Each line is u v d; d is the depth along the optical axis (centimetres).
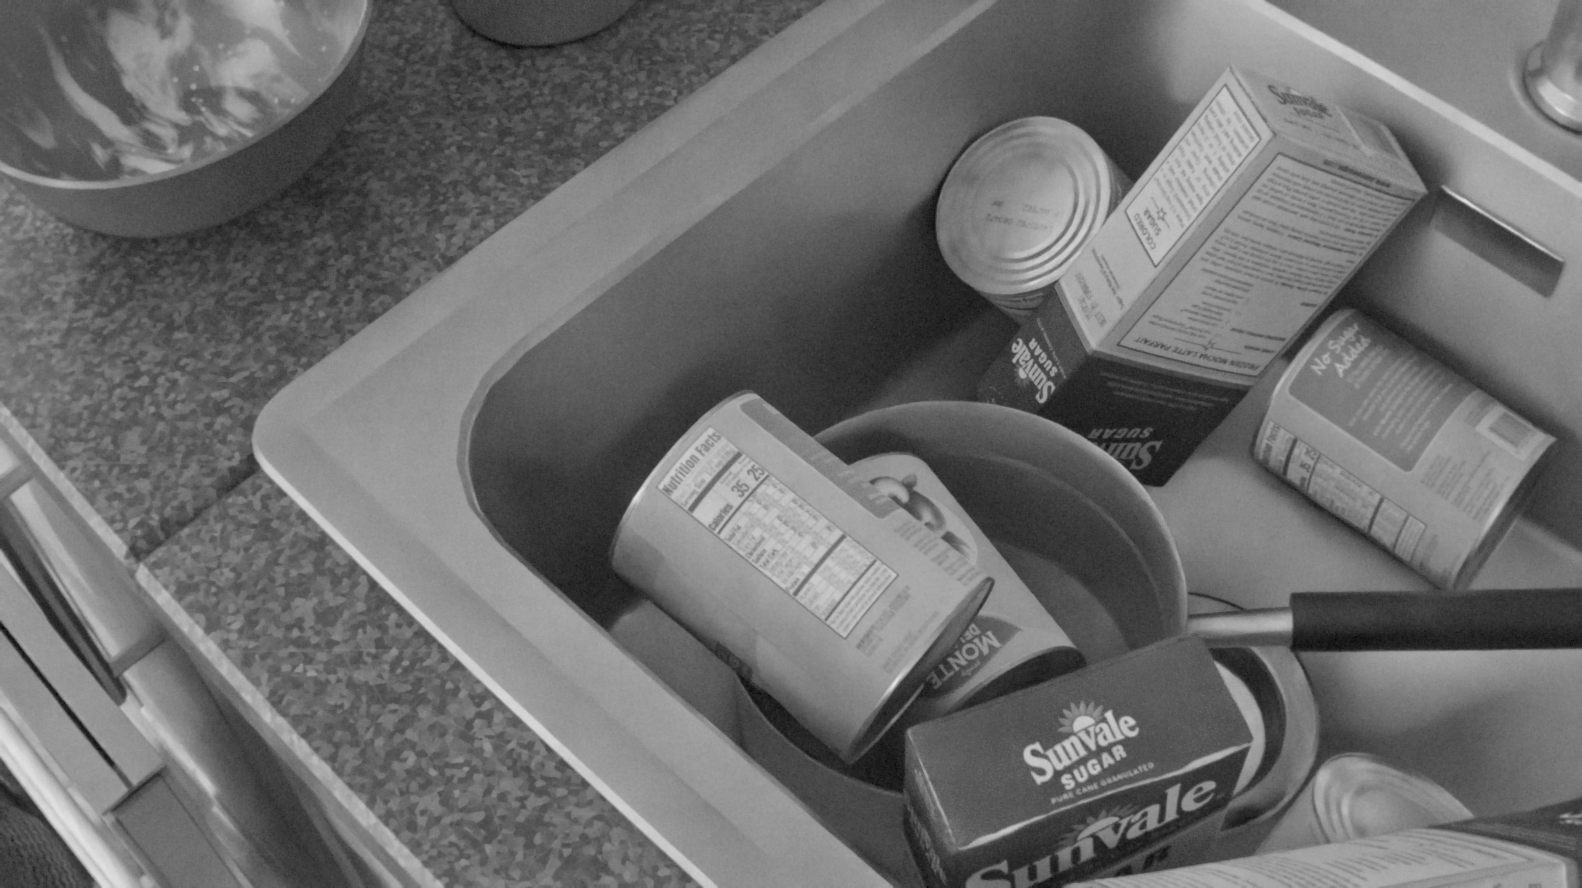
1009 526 71.8
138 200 55.7
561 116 65.1
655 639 71.0
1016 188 70.7
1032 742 48.3
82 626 74.5
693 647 70.8
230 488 55.8
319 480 55.1
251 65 65.7
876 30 67.3
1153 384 68.6
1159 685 49.3
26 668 63.2
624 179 62.7
